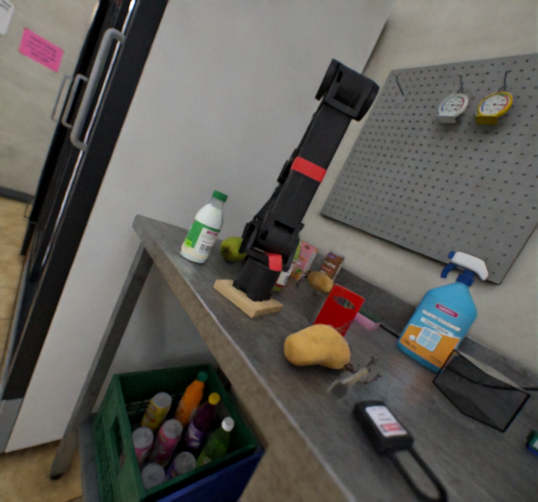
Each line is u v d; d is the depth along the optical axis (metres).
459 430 0.347
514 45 0.728
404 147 0.858
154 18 0.576
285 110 0.872
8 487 0.726
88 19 2.438
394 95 0.927
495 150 0.683
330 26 0.847
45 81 2.432
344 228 0.977
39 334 0.693
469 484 0.250
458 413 0.398
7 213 2.275
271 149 0.901
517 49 0.721
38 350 0.707
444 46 0.866
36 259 1.131
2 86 2.288
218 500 0.644
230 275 0.535
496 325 0.625
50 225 1.113
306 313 0.525
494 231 0.647
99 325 0.783
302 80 0.865
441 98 0.810
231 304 0.398
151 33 0.583
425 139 0.816
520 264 0.619
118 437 0.749
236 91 0.748
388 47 1.022
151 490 0.512
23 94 2.382
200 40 0.645
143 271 0.683
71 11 2.355
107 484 0.610
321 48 0.859
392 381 0.399
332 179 1.068
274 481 0.236
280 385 0.263
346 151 1.050
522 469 0.325
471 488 0.246
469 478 0.259
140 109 0.627
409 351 0.568
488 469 0.290
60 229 0.630
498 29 0.765
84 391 0.730
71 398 0.823
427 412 0.354
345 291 0.440
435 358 0.540
